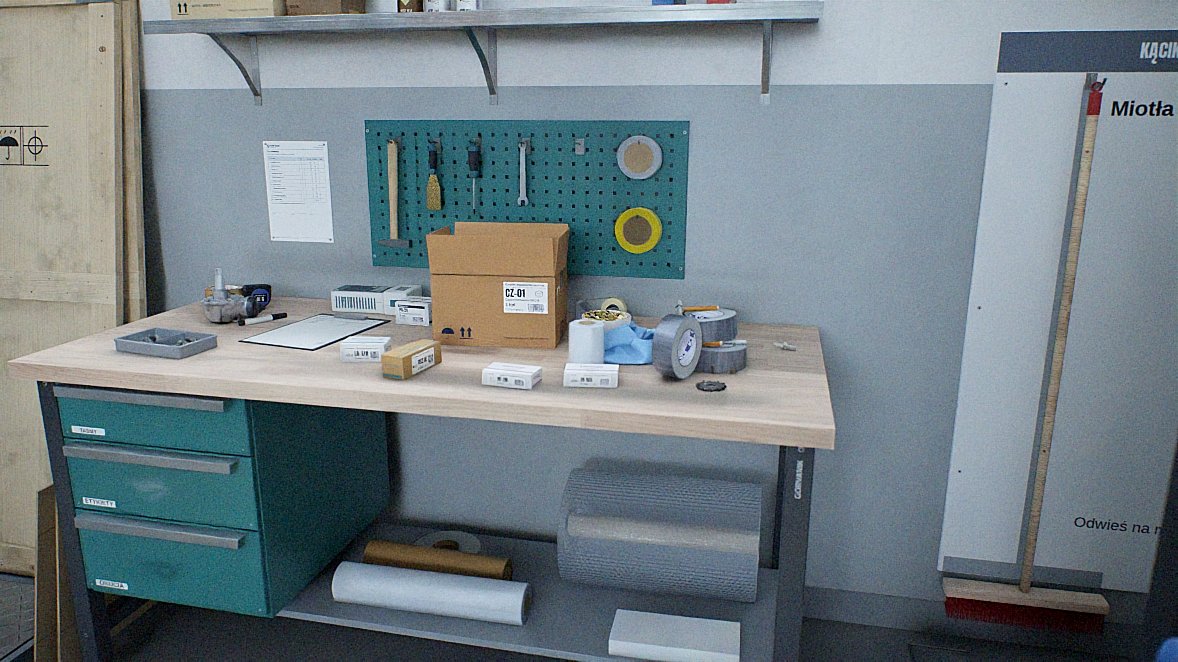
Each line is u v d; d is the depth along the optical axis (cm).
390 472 265.0
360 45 234.1
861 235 215.7
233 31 209.7
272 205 251.8
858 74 206.8
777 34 208.9
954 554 228.6
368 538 247.9
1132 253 201.2
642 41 216.7
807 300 222.7
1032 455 217.7
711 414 155.1
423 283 246.9
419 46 230.4
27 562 262.2
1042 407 214.3
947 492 225.1
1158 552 100.0
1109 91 194.3
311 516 208.4
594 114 223.9
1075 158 199.2
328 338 206.5
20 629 228.5
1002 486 221.4
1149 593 101.7
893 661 223.6
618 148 216.5
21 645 222.1
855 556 236.5
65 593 211.1
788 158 215.3
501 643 198.8
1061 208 202.4
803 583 160.6
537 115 227.5
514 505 257.6
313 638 232.9
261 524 187.9
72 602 214.3
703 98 216.6
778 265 222.3
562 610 211.9
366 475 236.3
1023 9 195.4
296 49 238.7
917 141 207.4
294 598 216.6
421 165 235.8
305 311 237.1
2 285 256.2
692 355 178.4
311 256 253.3
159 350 191.0
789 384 172.8
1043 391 213.3
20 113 252.5
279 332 212.1
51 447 195.5
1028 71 197.1
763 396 165.3
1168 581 97.1
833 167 213.3
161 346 190.0
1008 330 211.8
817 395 165.9
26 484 262.7
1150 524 215.0
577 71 222.2
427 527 266.7
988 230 207.3
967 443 220.8
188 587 195.4
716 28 211.8
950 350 217.4
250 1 211.8
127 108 246.7
